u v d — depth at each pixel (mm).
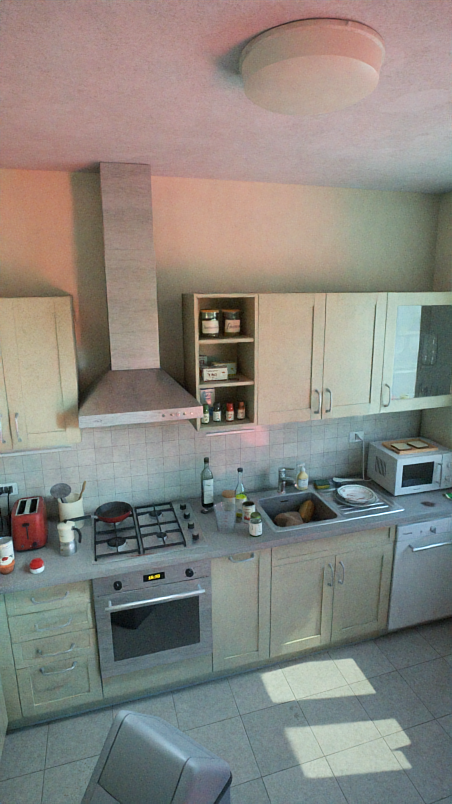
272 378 2505
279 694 2510
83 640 2254
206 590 2356
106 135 1753
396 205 2855
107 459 2668
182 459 2803
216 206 2540
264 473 2990
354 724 2328
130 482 2739
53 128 1664
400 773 2084
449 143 1872
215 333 2447
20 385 2132
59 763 2144
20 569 2156
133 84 1311
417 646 2834
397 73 1251
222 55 1150
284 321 2453
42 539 2323
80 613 2218
